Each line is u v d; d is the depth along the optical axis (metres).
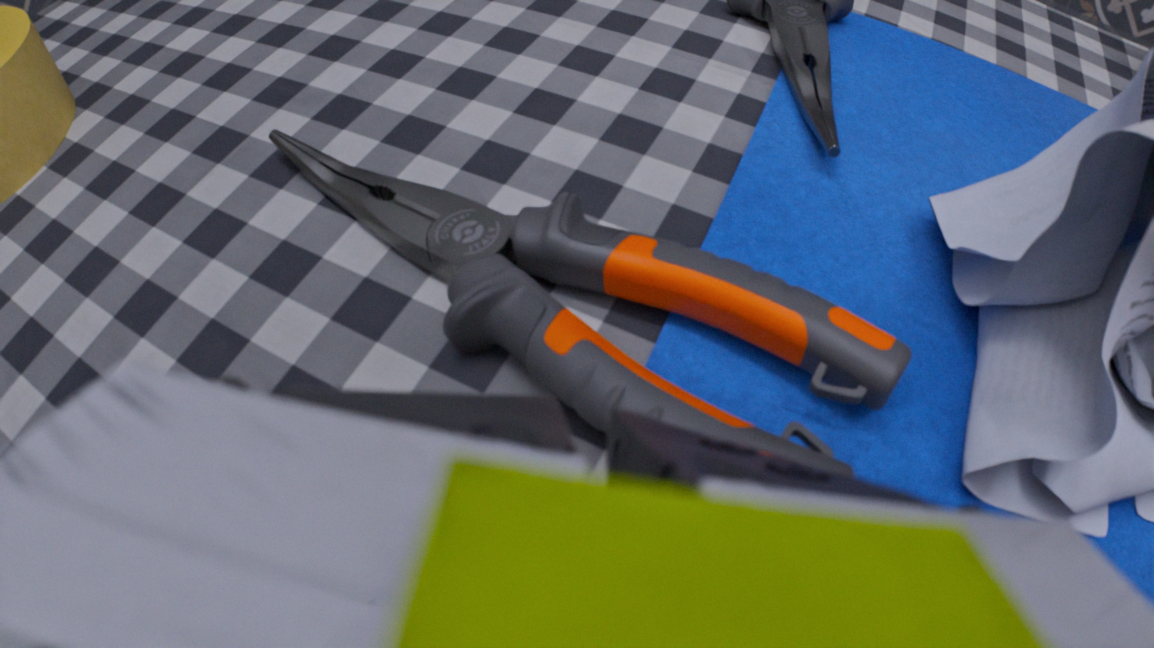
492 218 0.213
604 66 0.288
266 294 0.215
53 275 0.220
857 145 0.256
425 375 0.198
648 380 0.168
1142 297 0.136
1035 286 0.171
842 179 0.244
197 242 0.228
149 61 0.304
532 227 0.204
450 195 0.221
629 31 0.306
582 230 0.202
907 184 0.244
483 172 0.248
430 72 0.285
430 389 0.195
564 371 0.174
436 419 0.071
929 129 0.265
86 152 0.262
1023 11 0.351
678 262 0.191
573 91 0.277
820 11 0.290
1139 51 0.338
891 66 0.292
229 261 0.223
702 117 0.268
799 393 0.192
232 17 0.324
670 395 0.165
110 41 0.321
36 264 0.223
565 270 0.204
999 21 0.339
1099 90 0.305
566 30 0.305
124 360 0.199
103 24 0.335
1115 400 0.129
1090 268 0.167
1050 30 0.340
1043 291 0.174
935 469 0.177
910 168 0.250
